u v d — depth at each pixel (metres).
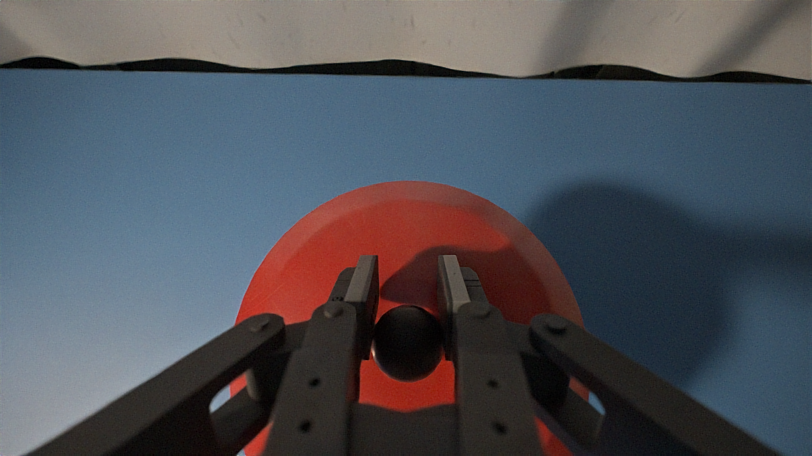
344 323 0.086
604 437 0.068
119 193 0.331
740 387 0.260
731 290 0.285
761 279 0.288
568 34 0.324
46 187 0.335
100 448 0.054
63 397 0.270
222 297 0.294
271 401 0.086
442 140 0.343
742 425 0.252
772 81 0.654
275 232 0.313
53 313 0.293
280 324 0.085
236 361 0.073
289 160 0.339
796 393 0.258
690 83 0.359
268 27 0.334
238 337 0.081
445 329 0.104
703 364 0.266
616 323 0.279
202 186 0.331
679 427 0.057
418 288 0.143
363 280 0.110
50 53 0.386
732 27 0.305
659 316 0.280
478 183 0.325
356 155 0.339
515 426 0.052
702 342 0.272
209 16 0.323
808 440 0.248
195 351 0.076
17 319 0.292
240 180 0.333
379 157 0.338
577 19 0.310
